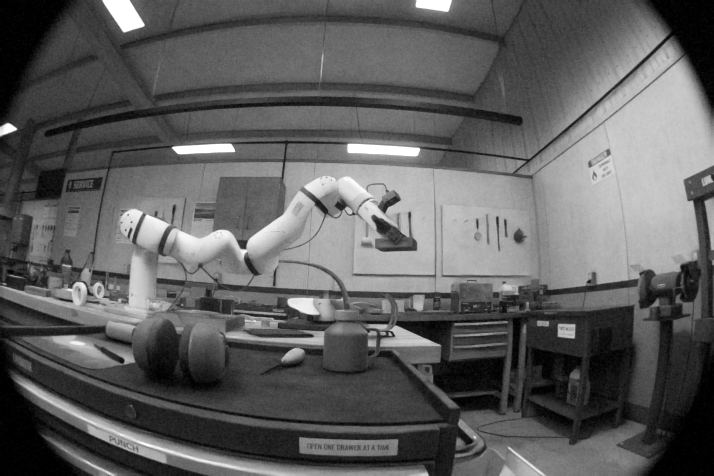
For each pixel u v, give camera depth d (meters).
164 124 5.707
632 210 1.905
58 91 4.154
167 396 0.294
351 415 0.316
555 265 3.039
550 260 3.143
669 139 1.427
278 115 6.072
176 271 3.185
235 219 3.002
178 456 0.229
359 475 0.242
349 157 7.725
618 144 2.018
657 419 1.111
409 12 3.690
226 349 0.455
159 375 0.339
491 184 3.509
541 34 2.938
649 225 1.711
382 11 3.713
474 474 1.047
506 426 2.089
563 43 2.557
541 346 2.131
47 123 5.020
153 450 0.227
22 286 0.787
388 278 3.272
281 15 3.771
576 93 2.508
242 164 3.432
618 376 1.843
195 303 1.335
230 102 2.397
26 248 4.267
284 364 0.536
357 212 1.030
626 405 1.651
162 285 3.148
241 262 1.001
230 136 6.634
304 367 0.562
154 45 3.896
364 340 0.559
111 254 3.173
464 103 5.336
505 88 4.122
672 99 1.314
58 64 3.524
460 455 0.325
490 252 3.337
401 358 0.601
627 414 1.606
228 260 0.935
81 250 3.154
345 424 0.295
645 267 1.739
